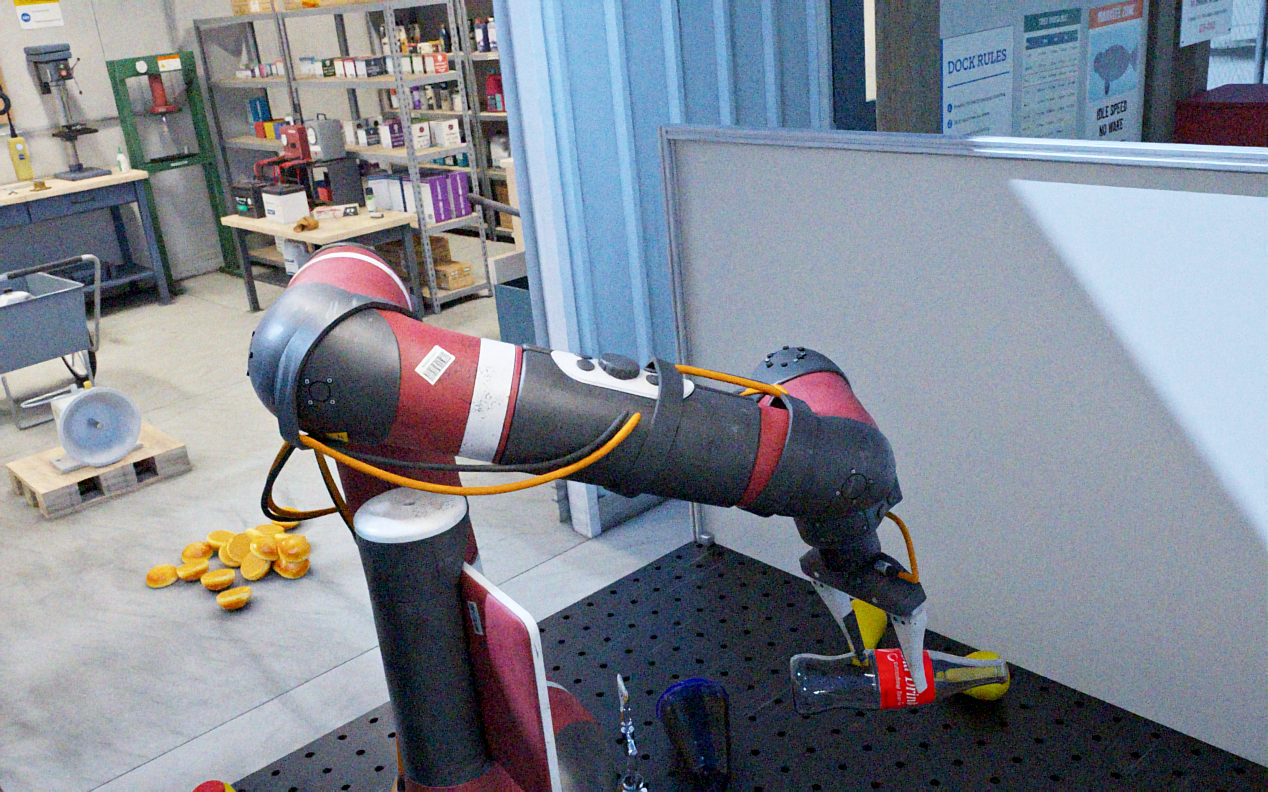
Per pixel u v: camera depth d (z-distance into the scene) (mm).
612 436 822
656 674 1709
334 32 9088
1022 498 1548
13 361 5675
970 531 1631
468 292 7159
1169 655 1452
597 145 3764
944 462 1629
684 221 1881
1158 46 2762
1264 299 1237
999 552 1604
